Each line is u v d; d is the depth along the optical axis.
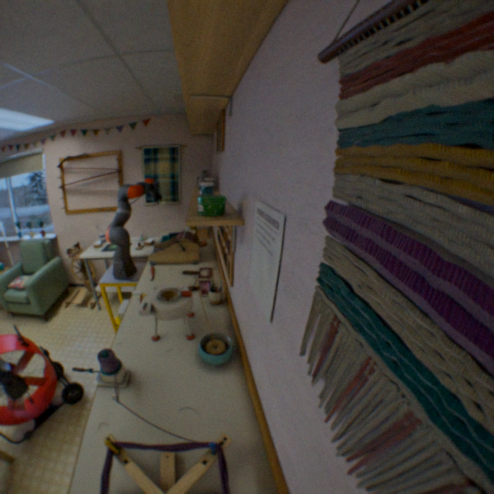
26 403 0.867
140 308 0.843
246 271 0.785
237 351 0.904
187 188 2.508
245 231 0.780
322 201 0.280
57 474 0.575
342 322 0.212
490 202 0.064
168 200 2.490
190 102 1.033
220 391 0.700
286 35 0.302
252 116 0.606
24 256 1.966
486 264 0.068
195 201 1.159
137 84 1.194
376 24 0.100
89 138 2.029
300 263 0.357
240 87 0.752
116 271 1.665
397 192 0.135
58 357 1.479
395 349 0.131
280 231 0.434
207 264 1.759
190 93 0.886
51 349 1.539
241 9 0.296
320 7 0.182
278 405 0.443
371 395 0.146
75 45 0.553
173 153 2.301
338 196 0.213
